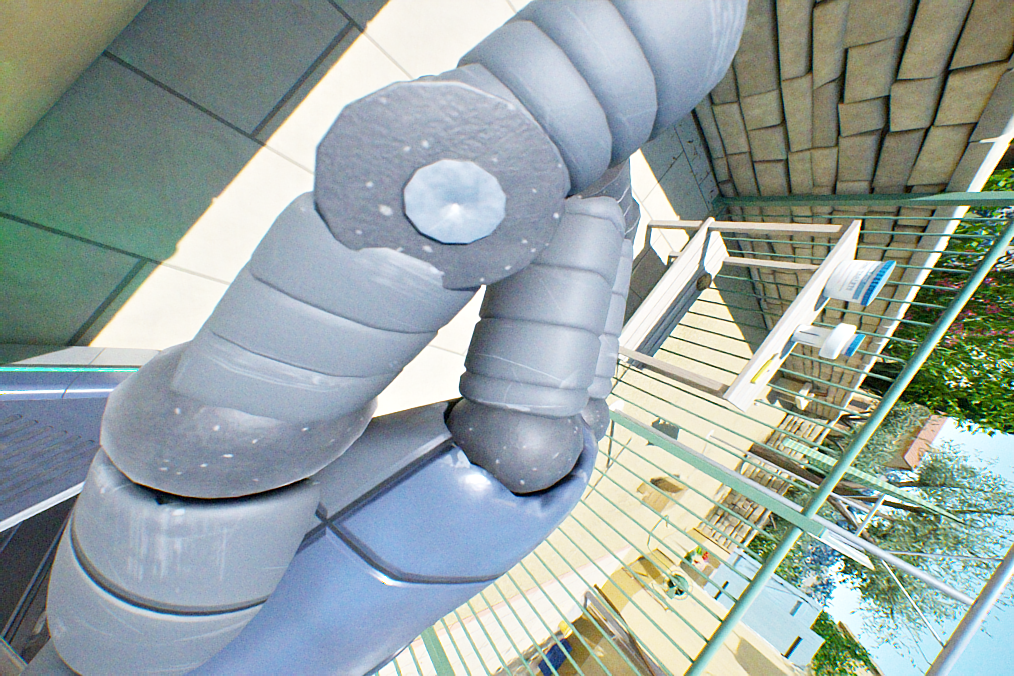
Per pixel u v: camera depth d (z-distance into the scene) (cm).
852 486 664.8
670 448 145.1
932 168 129.8
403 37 79.2
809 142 141.8
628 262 6.0
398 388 121.2
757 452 766.5
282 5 65.8
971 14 87.5
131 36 57.3
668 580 492.4
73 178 59.9
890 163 135.1
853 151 136.7
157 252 70.1
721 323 297.0
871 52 103.6
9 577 46.3
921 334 539.2
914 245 172.5
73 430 56.3
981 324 452.1
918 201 138.7
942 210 144.1
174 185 67.5
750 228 133.7
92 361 62.8
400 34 78.6
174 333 77.4
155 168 65.1
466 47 87.8
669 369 124.0
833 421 878.6
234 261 78.2
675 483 407.7
